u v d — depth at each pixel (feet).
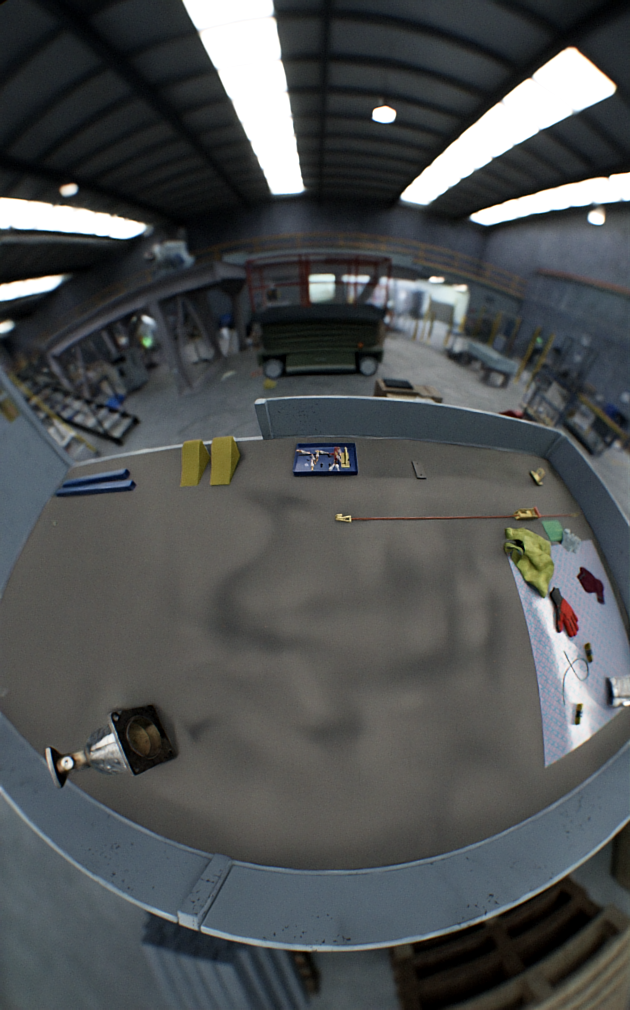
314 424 3.943
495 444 4.178
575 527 3.018
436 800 1.035
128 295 6.220
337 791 1.185
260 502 3.219
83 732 0.983
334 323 10.935
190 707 1.594
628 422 12.885
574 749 0.971
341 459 3.717
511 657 1.922
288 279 24.284
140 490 3.353
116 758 0.742
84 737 0.947
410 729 1.584
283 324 10.395
